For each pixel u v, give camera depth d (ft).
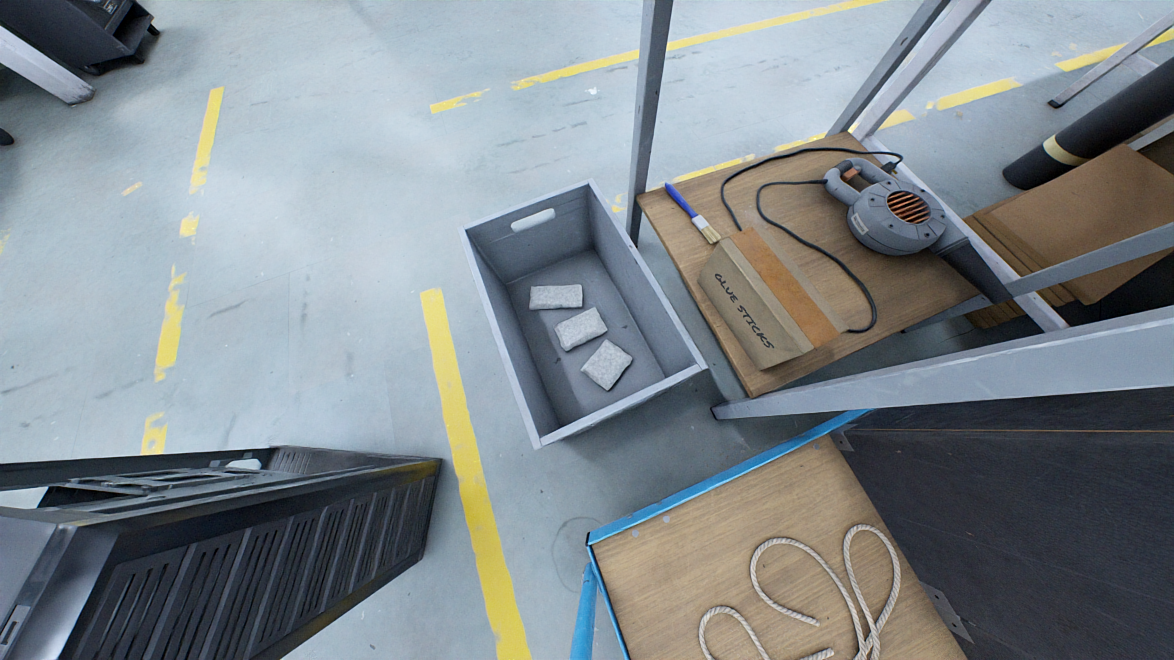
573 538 1.925
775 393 1.386
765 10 4.214
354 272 2.708
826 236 1.889
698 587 1.384
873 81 1.916
